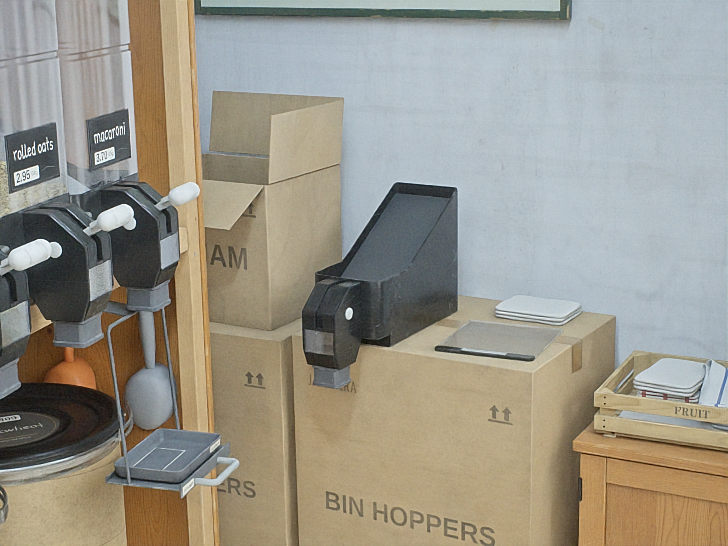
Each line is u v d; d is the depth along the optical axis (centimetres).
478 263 296.7
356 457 268.9
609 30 271.4
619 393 264.9
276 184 273.3
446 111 292.0
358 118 302.3
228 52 314.2
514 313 276.6
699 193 270.4
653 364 274.1
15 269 161.7
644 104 271.5
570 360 260.1
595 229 282.3
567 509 267.4
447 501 260.1
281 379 273.2
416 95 294.4
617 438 252.1
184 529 264.4
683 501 245.5
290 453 279.5
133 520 267.4
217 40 314.9
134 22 241.5
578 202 282.7
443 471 259.1
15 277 167.1
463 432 254.9
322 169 287.5
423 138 296.0
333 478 273.1
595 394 251.7
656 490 246.7
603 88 274.7
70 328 187.9
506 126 286.3
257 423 278.2
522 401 247.0
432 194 280.7
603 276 283.9
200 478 211.6
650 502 248.6
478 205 293.5
